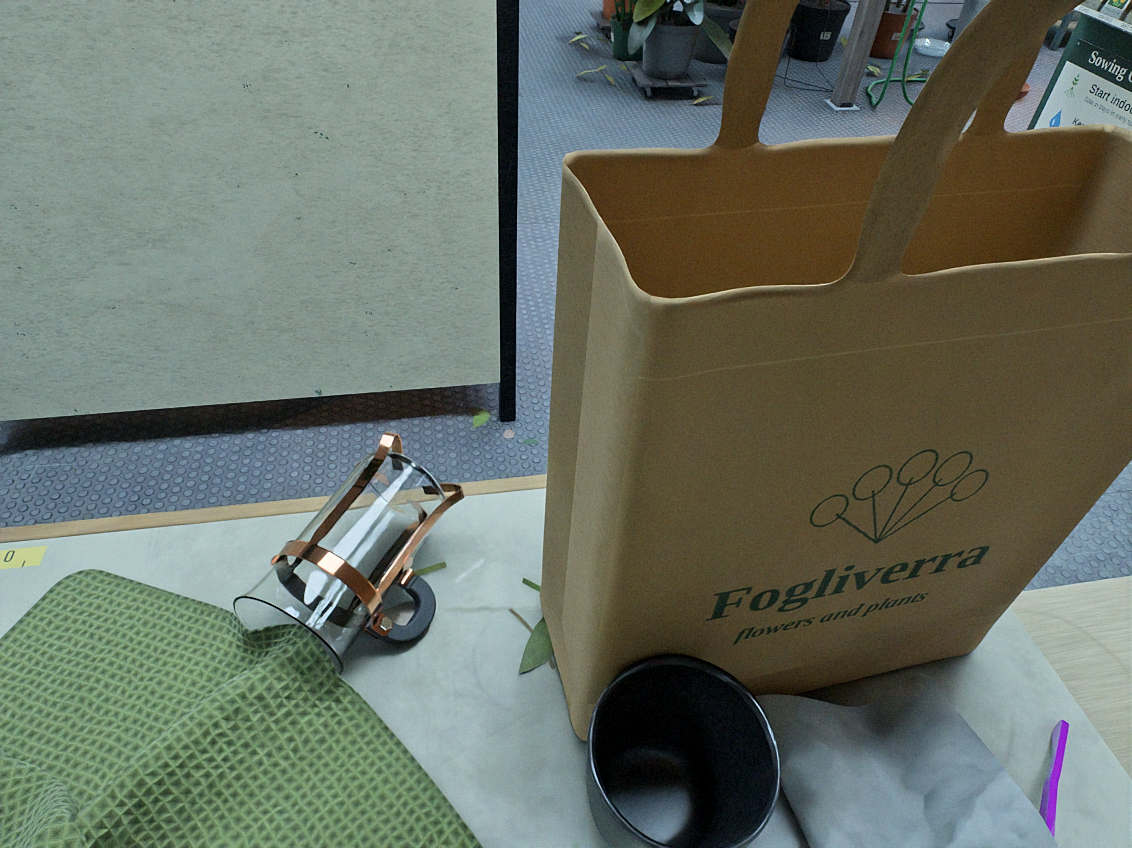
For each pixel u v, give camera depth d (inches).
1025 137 12.99
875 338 9.63
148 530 19.92
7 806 14.38
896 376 10.27
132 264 56.71
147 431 71.59
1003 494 13.35
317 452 70.73
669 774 15.52
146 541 19.65
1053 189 14.05
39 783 14.74
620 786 15.25
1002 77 12.04
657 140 131.40
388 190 56.43
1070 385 11.51
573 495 13.43
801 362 9.58
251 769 15.17
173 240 56.02
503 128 54.75
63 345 60.34
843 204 12.99
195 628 17.71
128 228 54.76
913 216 8.39
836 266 13.93
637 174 11.57
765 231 12.96
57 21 45.19
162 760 14.42
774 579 13.34
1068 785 16.16
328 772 15.45
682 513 11.22
